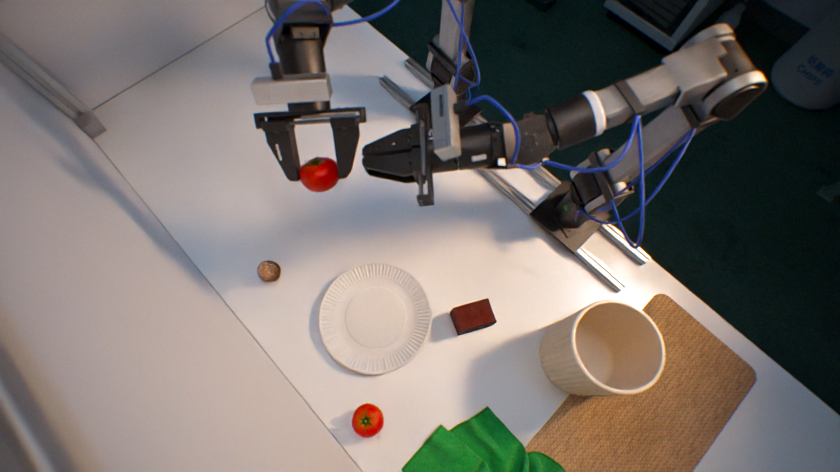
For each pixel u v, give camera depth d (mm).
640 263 858
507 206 905
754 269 1633
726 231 1689
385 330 802
